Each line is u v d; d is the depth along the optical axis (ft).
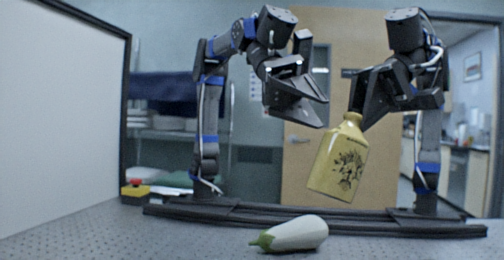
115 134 3.339
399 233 2.424
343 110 8.123
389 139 8.004
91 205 2.926
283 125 8.798
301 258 2.059
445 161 13.920
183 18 9.348
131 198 3.081
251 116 8.964
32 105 2.170
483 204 10.050
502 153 7.592
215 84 2.840
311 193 8.216
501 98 7.744
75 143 2.693
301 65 1.789
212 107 2.861
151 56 9.545
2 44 1.847
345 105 8.117
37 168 2.236
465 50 15.660
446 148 13.903
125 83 3.391
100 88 3.034
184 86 7.142
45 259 1.696
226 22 9.096
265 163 8.892
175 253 2.043
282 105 1.890
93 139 2.958
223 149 9.116
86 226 2.361
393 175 7.996
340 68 8.123
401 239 2.381
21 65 2.035
